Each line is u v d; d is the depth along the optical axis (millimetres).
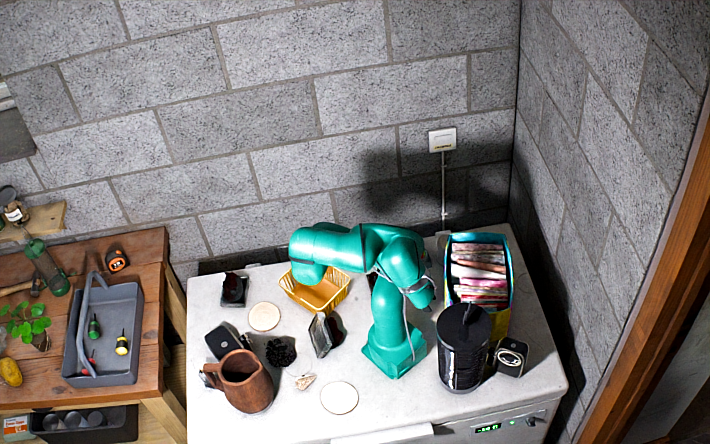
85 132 1813
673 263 1145
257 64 1739
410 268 1411
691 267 1125
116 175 1951
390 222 2267
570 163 1576
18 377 1711
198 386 1734
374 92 1859
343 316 1845
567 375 1853
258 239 2244
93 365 1747
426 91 1879
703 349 1575
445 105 1926
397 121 1948
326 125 1924
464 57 1806
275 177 2048
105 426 2133
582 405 1736
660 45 998
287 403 1674
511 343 1577
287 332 1829
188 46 1664
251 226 2193
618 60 1181
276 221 2192
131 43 1630
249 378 1537
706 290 1203
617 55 1180
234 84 1775
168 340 2624
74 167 1900
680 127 987
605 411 1617
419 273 1424
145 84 1729
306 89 1823
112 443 2255
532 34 1659
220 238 2216
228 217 2148
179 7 1576
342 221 2232
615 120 1254
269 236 2240
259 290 1941
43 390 1725
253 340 1822
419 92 1879
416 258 1427
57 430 2129
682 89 954
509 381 1639
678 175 1028
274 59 1735
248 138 1921
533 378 1634
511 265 1708
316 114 1893
